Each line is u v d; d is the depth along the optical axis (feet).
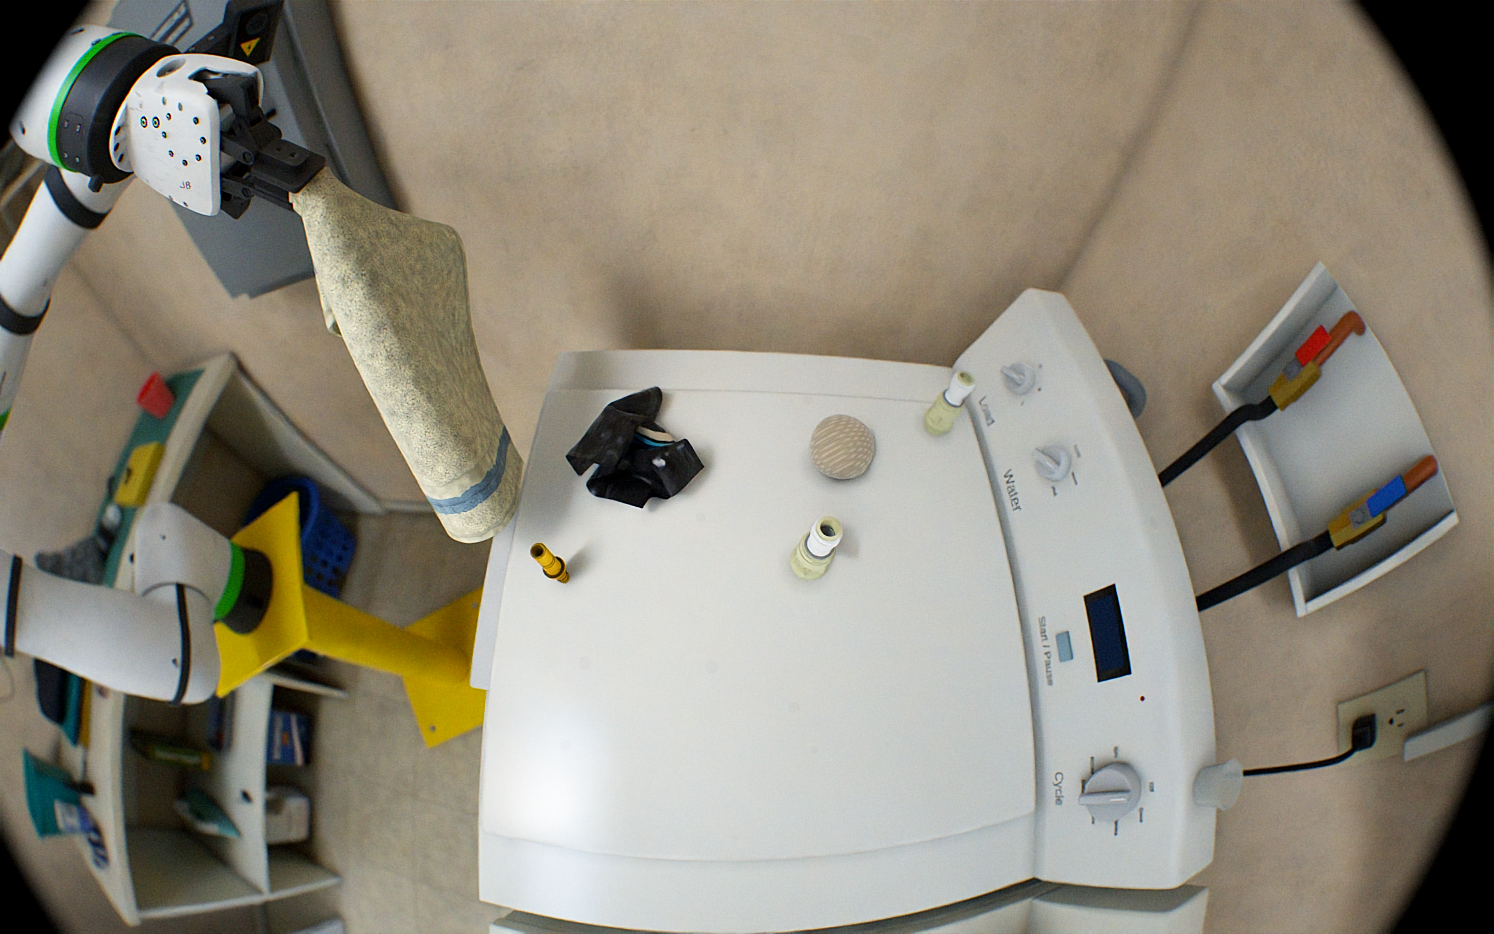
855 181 1.686
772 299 2.341
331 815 2.967
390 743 3.517
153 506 0.979
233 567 1.396
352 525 4.660
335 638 2.182
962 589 1.433
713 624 1.370
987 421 1.738
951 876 1.017
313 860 2.611
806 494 1.591
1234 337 0.935
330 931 2.019
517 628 1.332
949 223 1.814
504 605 1.365
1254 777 0.629
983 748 1.174
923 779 1.138
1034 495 1.456
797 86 1.312
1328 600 0.458
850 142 1.518
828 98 1.348
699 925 0.963
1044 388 1.449
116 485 1.518
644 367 1.936
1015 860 1.017
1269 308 0.732
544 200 1.757
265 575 1.618
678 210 1.860
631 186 1.735
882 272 2.131
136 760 1.229
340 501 4.468
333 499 4.423
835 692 1.276
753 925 0.966
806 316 2.440
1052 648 1.250
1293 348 0.645
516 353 2.670
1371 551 0.350
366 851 2.858
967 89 1.200
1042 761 1.143
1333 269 0.391
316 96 0.825
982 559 1.487
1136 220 1.324
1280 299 0.670
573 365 1.938
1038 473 1.449
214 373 2.050
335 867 2.652
